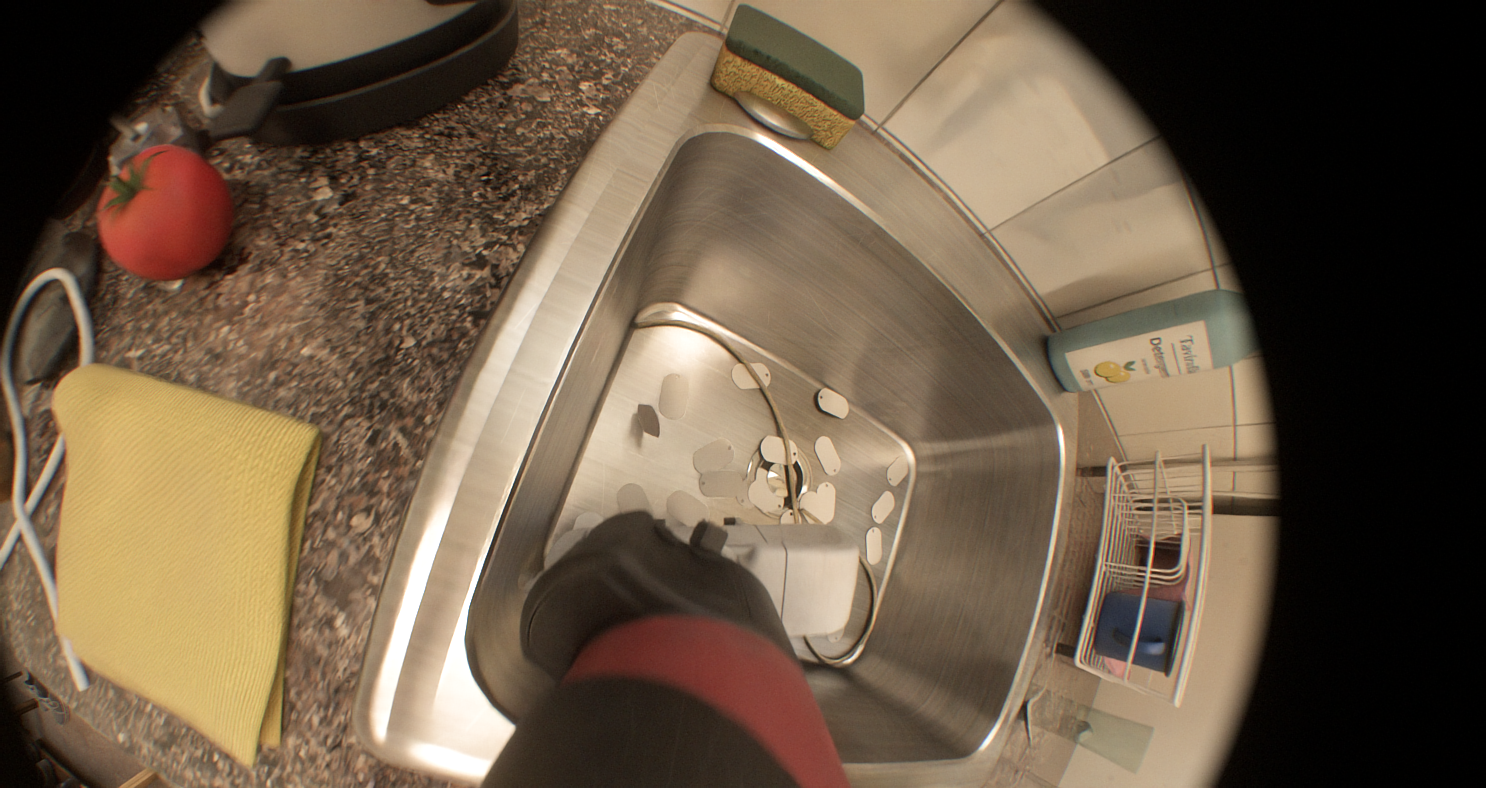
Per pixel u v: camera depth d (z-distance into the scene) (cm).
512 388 11.8
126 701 8.0
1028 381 20.1
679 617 8.5
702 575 10.7
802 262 21.3
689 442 31.4
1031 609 21.4
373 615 11.0
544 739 5.1
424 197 10.9
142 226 5.1
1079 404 23.3
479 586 11.9
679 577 9.9
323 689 10.6
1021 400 22.2
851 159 15.3
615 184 12.3
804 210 17.4
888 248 17.2
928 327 21.3
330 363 10.5
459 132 11.0
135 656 7.3
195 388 9.1
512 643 16.1
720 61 11.7
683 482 31.4
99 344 7.4
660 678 6.2
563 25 11.6
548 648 10.2
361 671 10.7
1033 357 20.0
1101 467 23.5
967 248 17.9
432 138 10.8
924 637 30.3
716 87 13.1
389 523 11.2
